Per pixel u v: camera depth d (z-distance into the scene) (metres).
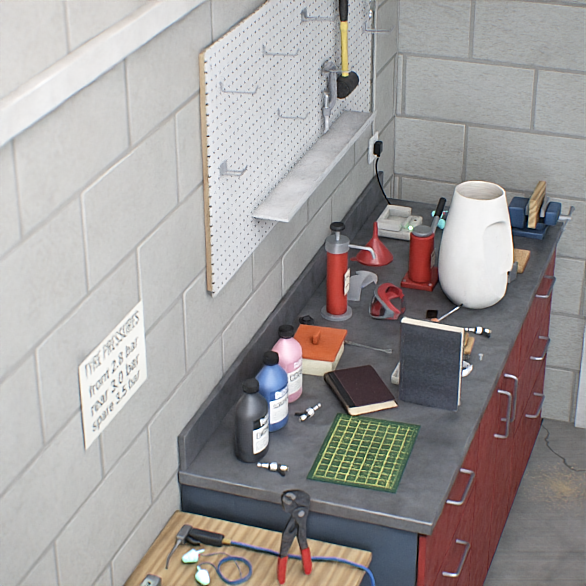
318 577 3.295
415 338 3.667
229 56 3.331
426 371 3.700
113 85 2.832
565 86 4.726
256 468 3.504
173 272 3.275
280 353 3.701
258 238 3.726
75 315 2.829
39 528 2.824
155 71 3.009
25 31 2.471
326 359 3.848
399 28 4.829
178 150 3.194
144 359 3.181
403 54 4.867
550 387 5.258
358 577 3.294
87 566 3.074
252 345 3.833
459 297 4.168
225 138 3.388
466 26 4.748
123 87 2.877
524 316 4.206
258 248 3.815
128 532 3.264
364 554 3.368
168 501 3.473
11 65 2.444
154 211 3.119
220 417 3.673
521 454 4.740
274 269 3.974
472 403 3.759
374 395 3.740
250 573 3.305
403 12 4.799
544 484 4.964
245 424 3.467
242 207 3.574
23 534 2.762
